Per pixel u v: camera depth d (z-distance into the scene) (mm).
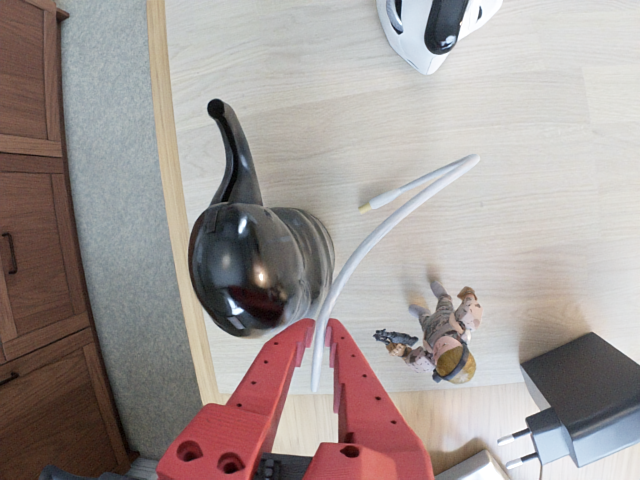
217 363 275
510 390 233
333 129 236
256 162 249
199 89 252
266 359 117
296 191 246
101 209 1166
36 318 933
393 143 229
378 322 245
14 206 897
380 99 227
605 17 188
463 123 218
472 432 242
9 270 864
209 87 250
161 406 1213
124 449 1175
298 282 156
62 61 1141
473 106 215
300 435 271
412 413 250
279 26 234
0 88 848
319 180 242
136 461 1253
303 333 132
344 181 238
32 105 965
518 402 233
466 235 226
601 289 210
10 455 759
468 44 211
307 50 233
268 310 137
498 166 217
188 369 1165
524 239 218
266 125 245
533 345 224
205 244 128
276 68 238
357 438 89
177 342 1161
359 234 240
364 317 246
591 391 161
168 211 271
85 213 1184
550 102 204
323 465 72
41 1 964
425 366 169
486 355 232
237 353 270
